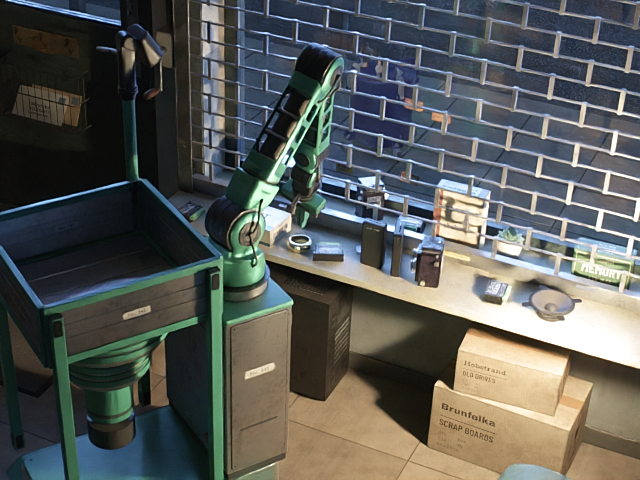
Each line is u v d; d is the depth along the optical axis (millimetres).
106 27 3888
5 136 4357
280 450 3263
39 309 2562
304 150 3159
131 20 3823
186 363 3241
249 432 3158
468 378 3500
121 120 4067
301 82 2920
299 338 3778
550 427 3426
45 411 3775
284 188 3368
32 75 4154
